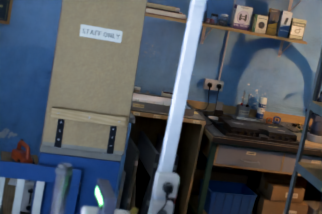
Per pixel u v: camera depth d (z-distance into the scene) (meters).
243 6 5.419
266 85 5.796
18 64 5.296
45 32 5.291
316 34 5.801
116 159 3.578
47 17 5.271
